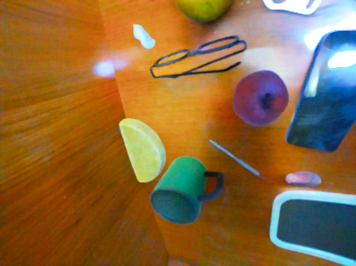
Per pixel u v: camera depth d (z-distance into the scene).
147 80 0.279
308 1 0.172
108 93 0.282
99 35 0.255
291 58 0.199
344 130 0.205
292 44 0.193
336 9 0.169
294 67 0.202
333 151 0.228
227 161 0.294
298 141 0.230
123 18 0.246
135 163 0.330
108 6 0.245
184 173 0.268
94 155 0.254
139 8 0.233
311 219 0.283
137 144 0.306
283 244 0.327
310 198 0.262
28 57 0.165
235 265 0.427
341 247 0.288
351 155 0.222
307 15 0.177
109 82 0.283
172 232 0.450
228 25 0.207
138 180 0.370
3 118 0.148
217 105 0.259
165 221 0.436
